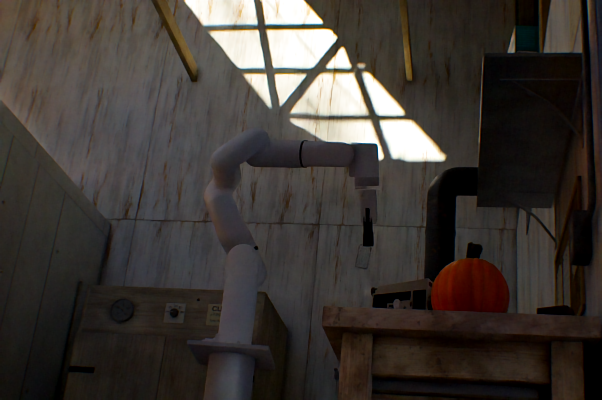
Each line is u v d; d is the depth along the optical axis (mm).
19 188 4674
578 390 1960
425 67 6072
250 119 6092
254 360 2462
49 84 6450
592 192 2081
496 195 3089
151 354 4699
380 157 5834
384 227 5624
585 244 2206
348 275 5523
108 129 6217
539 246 3786
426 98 5971
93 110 6302
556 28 3234
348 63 6171
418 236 5567
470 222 5558
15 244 4644
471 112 5880
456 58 6068
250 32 6396
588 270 2267
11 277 4609
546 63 2341
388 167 5795
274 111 6092
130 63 6428
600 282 2062
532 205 3138
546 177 2933
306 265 5589
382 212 5669
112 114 6265
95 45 6540
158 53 6431
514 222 5518
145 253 5778
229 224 2600
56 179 5095
